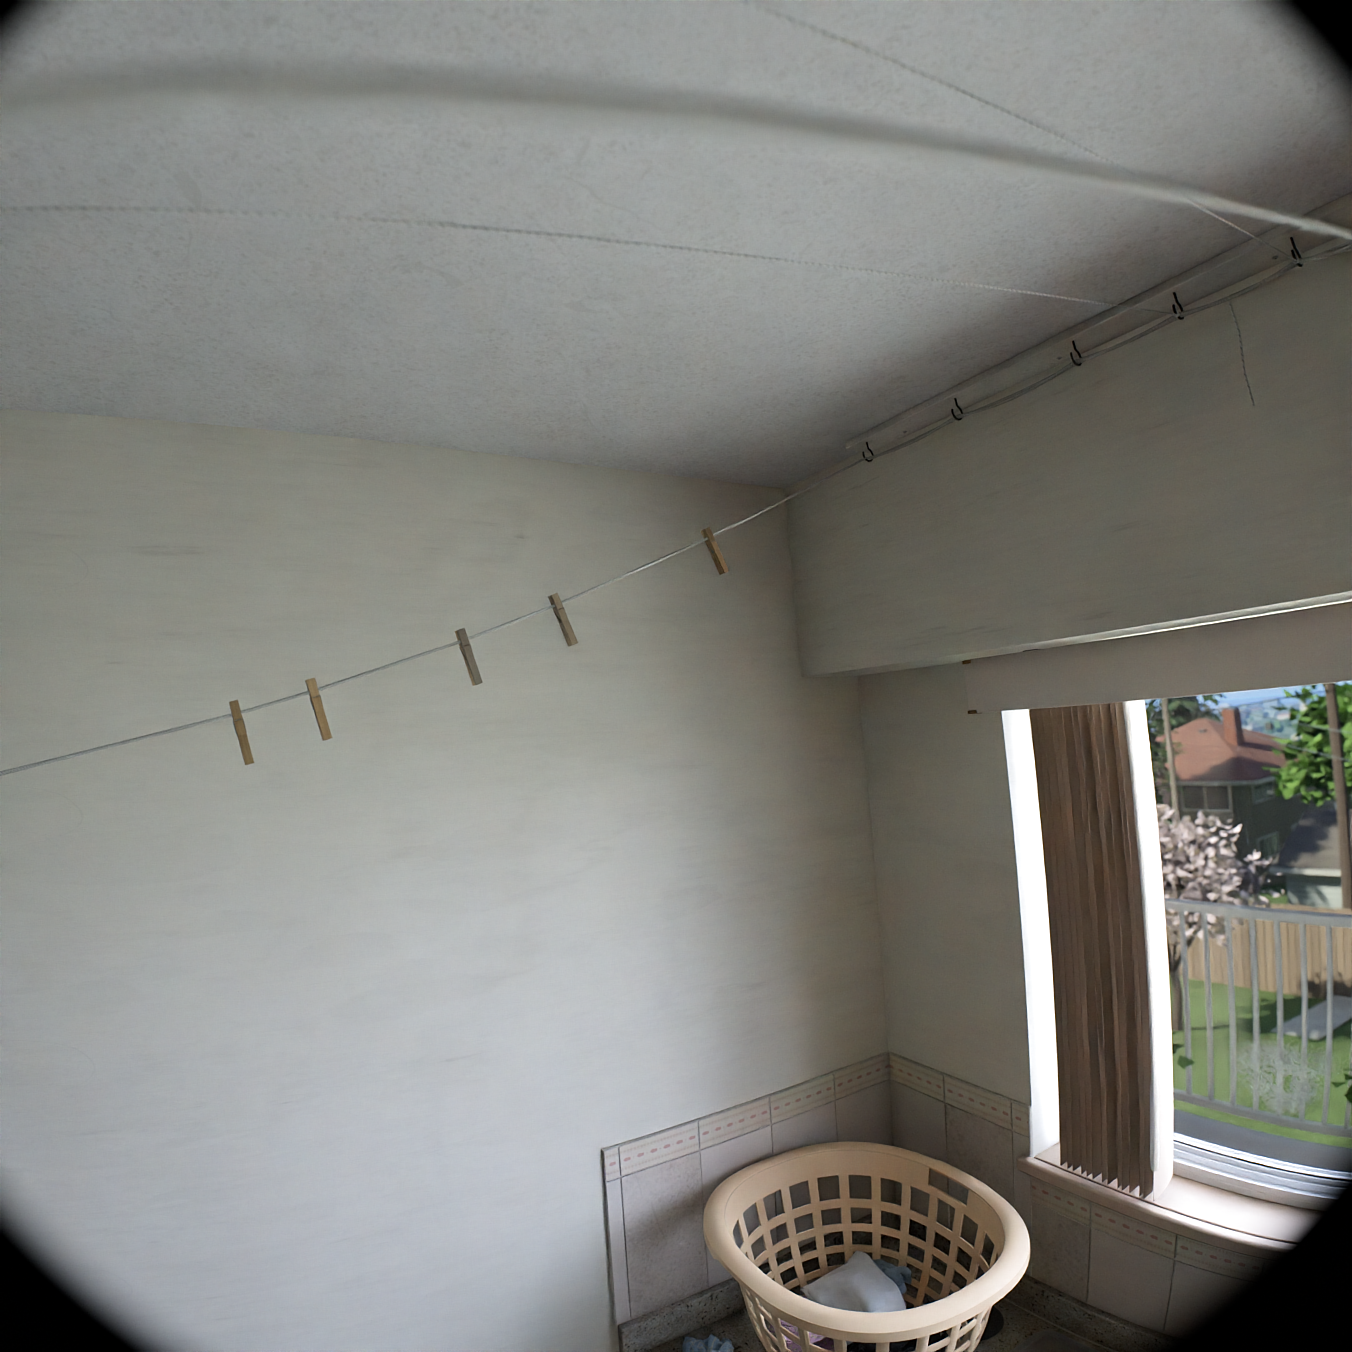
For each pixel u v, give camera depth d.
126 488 1.016
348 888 1.080
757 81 0.553
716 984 1.334
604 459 1.347
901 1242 1.214
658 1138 1.229
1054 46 0.515
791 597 1.545
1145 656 1.014
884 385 1.114
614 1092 1.216
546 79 0.539
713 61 0.532
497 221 0.701
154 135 0.542
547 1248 1.121
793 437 1.299
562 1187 1.149
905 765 1.478
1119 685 1.047
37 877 0.897
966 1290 0.896
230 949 0.994
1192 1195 0.987
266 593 1.088
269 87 0.072
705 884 1.354
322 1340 0.945
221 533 1.070
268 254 0.714
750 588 1.500
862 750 1.573
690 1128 1.259
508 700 1.235
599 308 0.866
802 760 1.496
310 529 1.130
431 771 1.161
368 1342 0.973
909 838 1.465
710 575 1.459
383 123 0.567
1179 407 0.888
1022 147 0.627
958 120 0.596
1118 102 0.568
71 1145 0.855
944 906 1.385
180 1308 0.868
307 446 1.145
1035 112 0.585
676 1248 1.211
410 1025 1.088
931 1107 1.376
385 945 1.091
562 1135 1.164
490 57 0.514
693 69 0.539
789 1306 0.912
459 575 1.228
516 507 1.292
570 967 1.215
